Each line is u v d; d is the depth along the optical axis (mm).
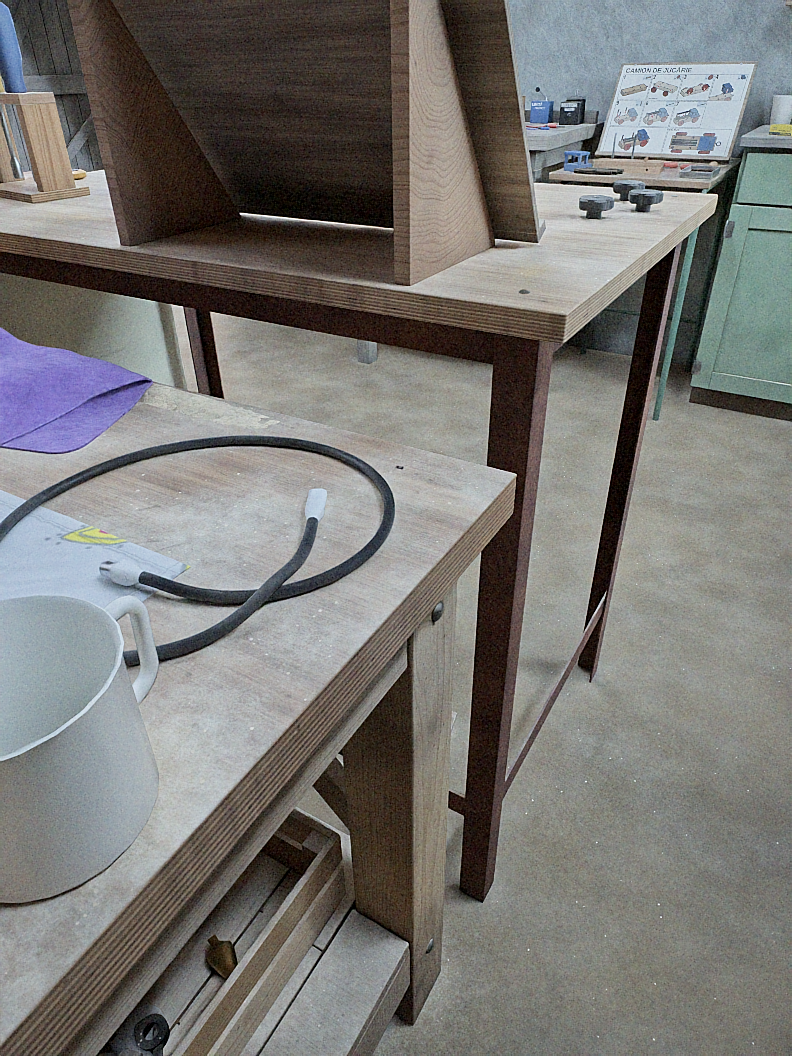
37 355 652
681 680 1435
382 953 797
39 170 978
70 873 261
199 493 513
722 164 2306
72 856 257
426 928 842
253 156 781
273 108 708
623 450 1188
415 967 847
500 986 967
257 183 818
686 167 2122
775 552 1799
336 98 663
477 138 634
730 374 2419
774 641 1527
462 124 599
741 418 2463
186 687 353
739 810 1187
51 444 577
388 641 407
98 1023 341
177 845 282
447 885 1086
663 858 1118
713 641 1529
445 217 618
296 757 348
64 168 1003
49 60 4636
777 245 2168
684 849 1130
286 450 567
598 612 1296
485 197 689
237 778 308
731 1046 905
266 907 834
